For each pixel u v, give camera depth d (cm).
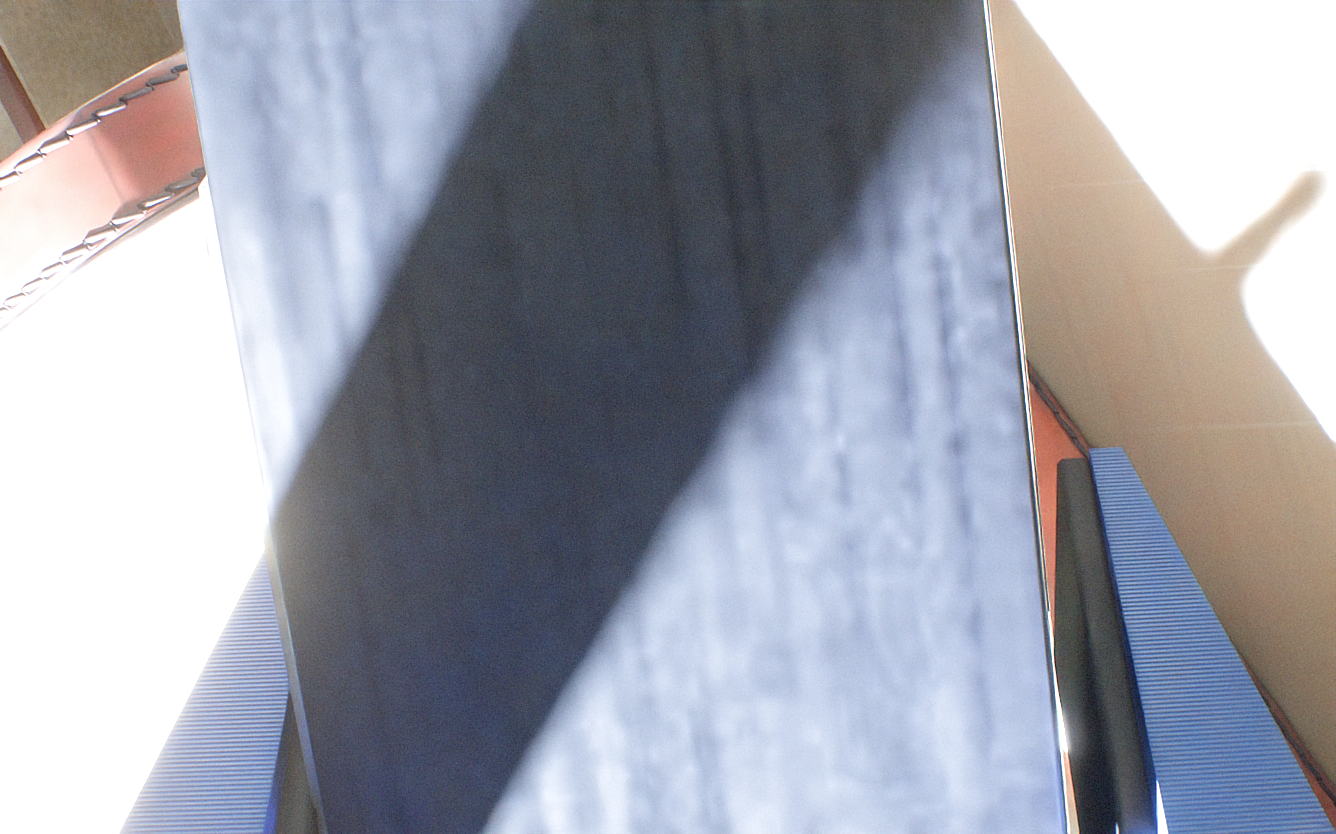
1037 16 55.7
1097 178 56.2
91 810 75.4
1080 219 56.7
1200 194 55.3
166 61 51.4
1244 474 56.8
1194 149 55.1
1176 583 16.4
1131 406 57.5
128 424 70.3
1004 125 56.8
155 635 72.2
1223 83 54.3
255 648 16.4
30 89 61.2
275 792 15.4
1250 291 55.5
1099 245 56.7
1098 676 15.9
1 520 73.5
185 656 71.9
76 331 58.8
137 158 50.8
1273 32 53.5
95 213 50.6
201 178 51.3
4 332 52.0
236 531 69.7
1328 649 57.1
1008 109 56.6
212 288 67.6
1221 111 54.5
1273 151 54.3
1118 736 15.5
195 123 51.4
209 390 68.7
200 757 15.5
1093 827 16.2
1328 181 54.0
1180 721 15.3
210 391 68.7
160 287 68.4
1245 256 55.3
